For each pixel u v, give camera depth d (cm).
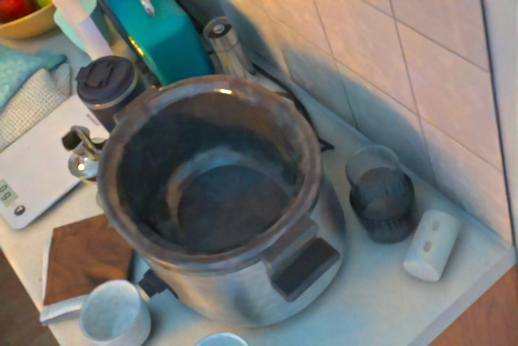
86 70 107.7
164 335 98.9
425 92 83.3
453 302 90.4
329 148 105.7
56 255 110.9
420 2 71.4
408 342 88.8
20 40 149.4
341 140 110.4
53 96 130.3
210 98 100.7
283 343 93.3
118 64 107.0
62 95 131.0
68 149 107.2
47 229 116.4
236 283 85.4
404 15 75.6
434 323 90.2
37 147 125.8
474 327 97.9
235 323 93.2
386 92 92.1
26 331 220.0
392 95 91.2
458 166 89.2
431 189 100.6
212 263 82.5
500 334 104.4
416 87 84.3
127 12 118.4
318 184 85.5
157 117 101.3
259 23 114.1
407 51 80.2
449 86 77.8
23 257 114.3
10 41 150.2
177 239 100.7
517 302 102.2
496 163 80.7
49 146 125.1
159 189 105.1
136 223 90.3
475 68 71.2
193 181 106.6
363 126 106.7
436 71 77.9
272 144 101.6
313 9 93.5
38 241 115.4
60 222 116.5
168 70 117.8
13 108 130.8
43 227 116.9
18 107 130.6
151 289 96.8
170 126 103.3
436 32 72.7
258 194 101.9
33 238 116.0
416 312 90.8
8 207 119.1
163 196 105.4
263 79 122.9
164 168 105.7
